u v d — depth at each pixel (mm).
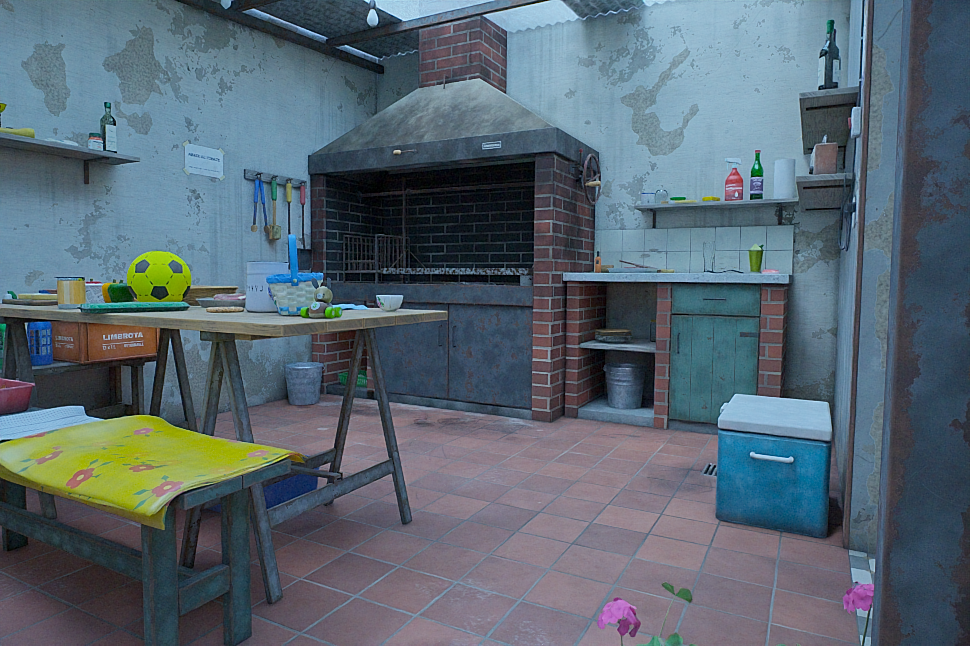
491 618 1556
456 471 2738
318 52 4483
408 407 4075
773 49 3699
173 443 1486
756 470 2134
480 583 1735
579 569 1824
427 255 4851
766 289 3247
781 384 3339
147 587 1239
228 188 3842
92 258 3131
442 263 4790
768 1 3698
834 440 3316
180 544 1964
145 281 2026
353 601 1631
